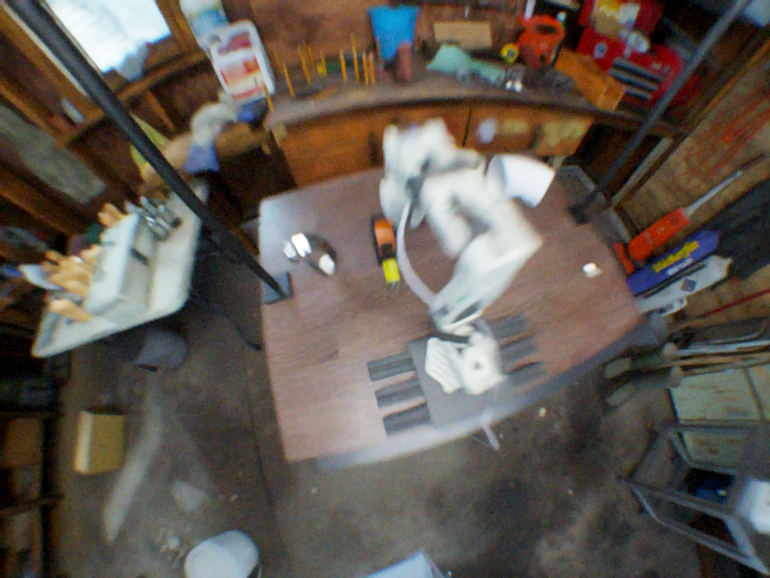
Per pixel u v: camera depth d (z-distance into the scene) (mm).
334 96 567
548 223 526
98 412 859
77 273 479
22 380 736
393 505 916
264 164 1257
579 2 572
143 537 702
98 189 790
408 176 213
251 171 1265
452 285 219
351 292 468
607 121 700
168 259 608
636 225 1328
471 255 166
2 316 605
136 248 523
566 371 394
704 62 475
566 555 705
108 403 1046
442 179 201
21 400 697
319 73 625
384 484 961
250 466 979
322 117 581
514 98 599
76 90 376
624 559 620
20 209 566
